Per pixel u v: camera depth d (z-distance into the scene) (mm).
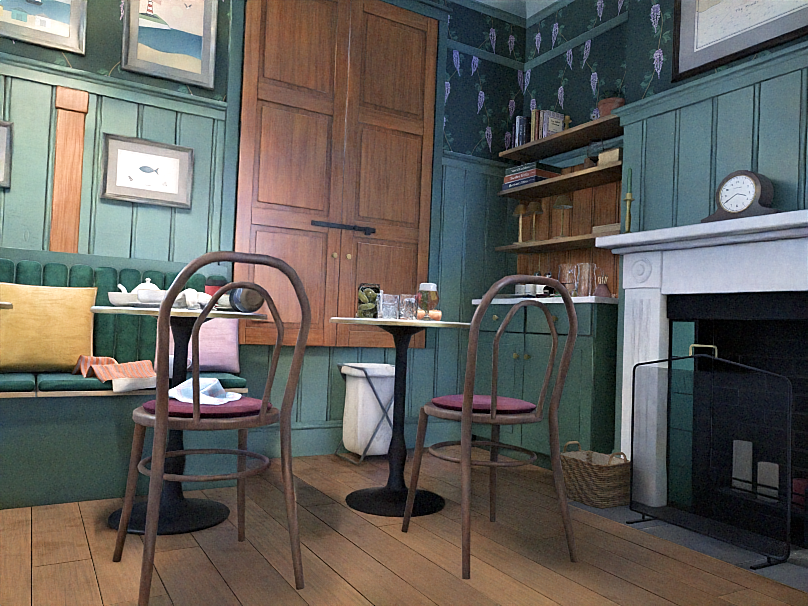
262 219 3284
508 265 4157
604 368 3078
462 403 2028
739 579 1929
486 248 4074
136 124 3017
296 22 3398
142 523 2134
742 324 2782
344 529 2216
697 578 1920
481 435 3741
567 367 2050
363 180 3589
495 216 4108
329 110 3484
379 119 3642
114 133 2968
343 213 3519
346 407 3419
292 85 3391
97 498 2460
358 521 2311
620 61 3544
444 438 3860
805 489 2295
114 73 2972
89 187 2912
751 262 2400
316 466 3166
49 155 2837
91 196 2925
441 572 1866
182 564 1851
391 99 3689
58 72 2836
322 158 3463
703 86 2671
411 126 3751
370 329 3610
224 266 3152
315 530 2196
